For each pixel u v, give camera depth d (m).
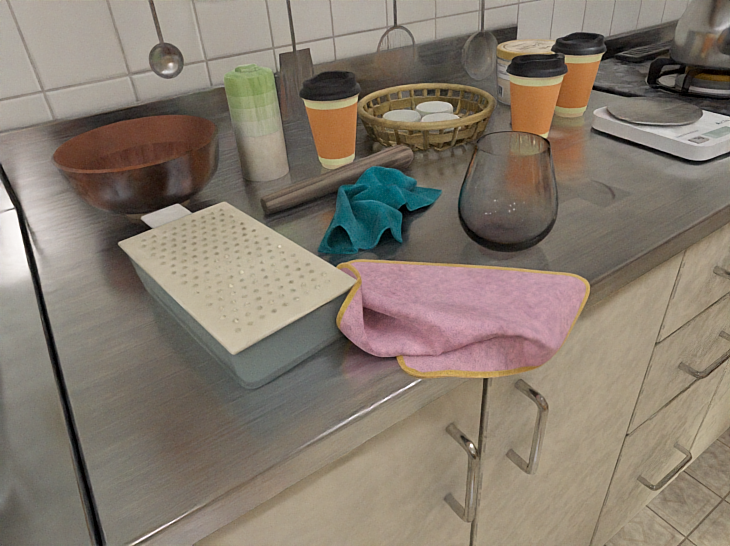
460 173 0.687
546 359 0.437
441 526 0.546
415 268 0.504
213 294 0.402
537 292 0.458
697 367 0.834
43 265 0.557
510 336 0.405
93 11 0.654
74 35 0.654
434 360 0.398
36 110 0.666
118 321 0.466
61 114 0.684
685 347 0.752
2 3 0.602
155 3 0.689
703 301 0.708
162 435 0.357
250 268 0.430
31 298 0.506
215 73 0.771
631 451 0.829
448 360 0.397
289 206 0.627
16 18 0.615
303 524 0.401
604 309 0.539
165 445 0.349
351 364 0.403
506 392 0.496
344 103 0.667
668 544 1.094
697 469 1.234
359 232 0.552
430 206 0.614
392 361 0.403
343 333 0.409
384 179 0.627
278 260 0.438
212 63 0.763
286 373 0.399
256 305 0.387
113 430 0.363
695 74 0.901
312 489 0.388
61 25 0.642
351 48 0.878
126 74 0.706
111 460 0.342
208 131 0.664
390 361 0.403
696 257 0.623
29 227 0.635
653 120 0.723
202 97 0.766
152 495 0.318
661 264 0.572
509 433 0.540
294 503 0.383
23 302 0.501
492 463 0.549
